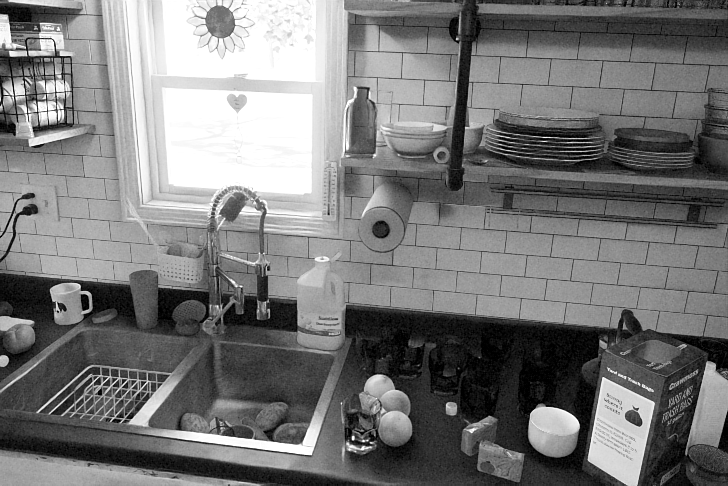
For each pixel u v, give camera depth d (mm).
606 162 1411
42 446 1307
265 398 1782
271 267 1795
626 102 1508
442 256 1705
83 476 1330
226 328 1809
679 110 1496
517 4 1204
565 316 1706
